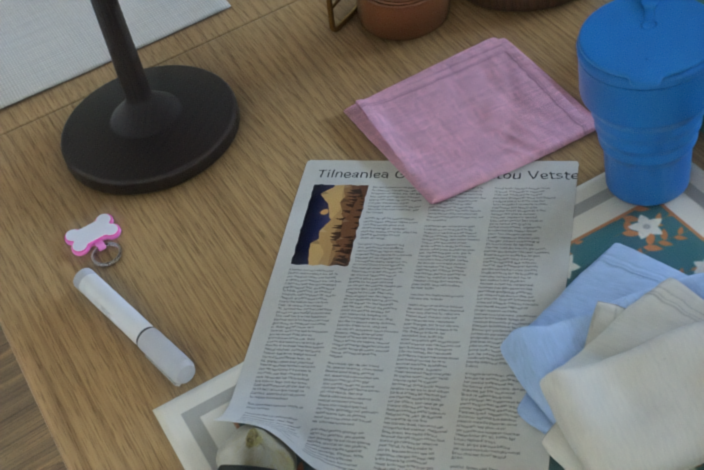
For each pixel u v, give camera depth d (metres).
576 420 0.727
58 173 1.033
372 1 1.058
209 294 0.904
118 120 1.021
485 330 0.832
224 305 0.893
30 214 1.002
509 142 0.954
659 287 0.798
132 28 1.157
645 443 0.719
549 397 0.739
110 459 0.815
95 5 0.947
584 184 0.913
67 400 0.857
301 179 0.973
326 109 1.029
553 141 0.941
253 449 0.753
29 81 1.126
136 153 1.001
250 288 0.901
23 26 1.190
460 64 1.032
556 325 0.798
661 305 0.789
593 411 0.729
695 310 0.789
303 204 0.952
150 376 0.859
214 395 0.835
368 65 1.061
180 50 1.126
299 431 0.800
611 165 0.878
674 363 0.747
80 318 0.910
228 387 0.838
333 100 1.036
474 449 0.768
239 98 1.061
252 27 1.131
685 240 0.857
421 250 0.895
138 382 0.857
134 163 0.995
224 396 0.833
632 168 0.862
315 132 1.011
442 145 0.965
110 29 0.960
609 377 0.744
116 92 1.065
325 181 0.966
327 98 1.039
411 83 1.028
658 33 0.813
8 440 2.055
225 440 0.807
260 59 1.095
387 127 0.990
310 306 0.876
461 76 1.020
